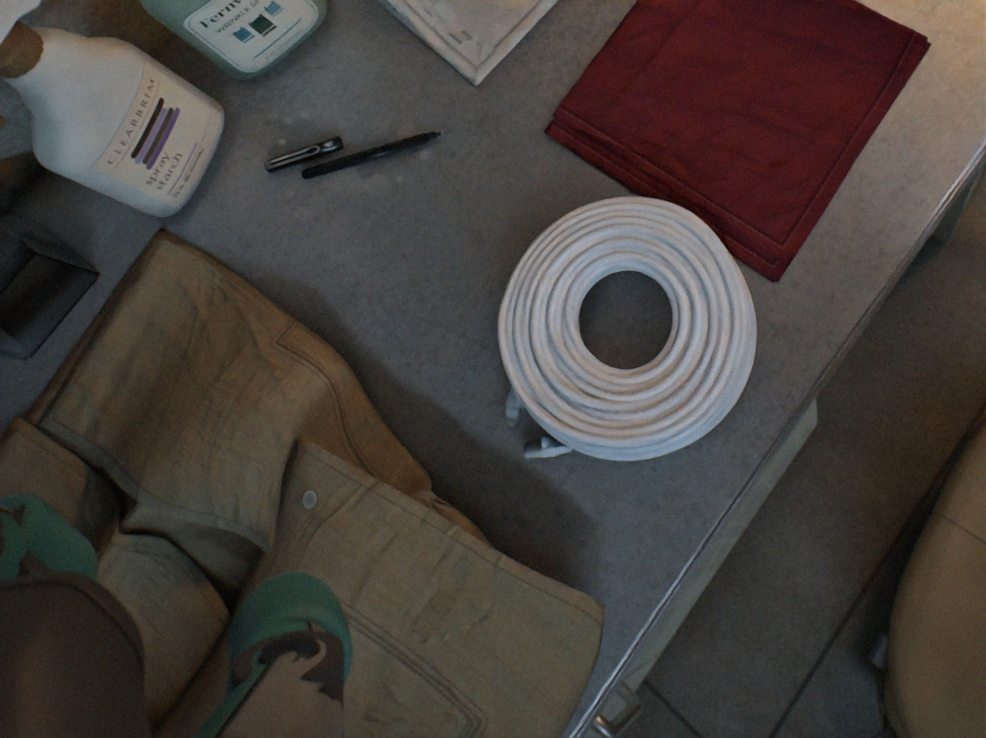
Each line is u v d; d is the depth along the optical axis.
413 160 0.823
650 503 0.691
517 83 0.831
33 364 0.821
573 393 0.671
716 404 0.658
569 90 0.819
